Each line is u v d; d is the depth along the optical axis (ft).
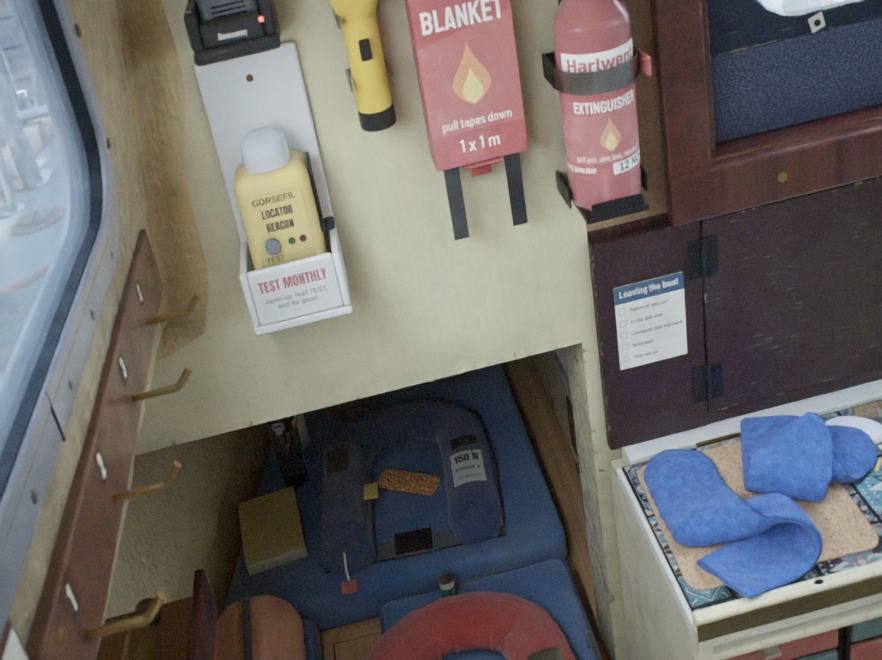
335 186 3.772
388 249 3.917
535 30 3.636
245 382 4.070
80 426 2.359
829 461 3.964
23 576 1.869
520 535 5.853
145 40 3.434
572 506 6.360
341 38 3.539
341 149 3.714
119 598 5.399
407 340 4.107
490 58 3.490
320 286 3.592
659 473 4.214
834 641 4.235
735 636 3.595
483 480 6.026
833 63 4.003
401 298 4.019
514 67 3.517
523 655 4.889
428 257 3.959
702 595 3.691
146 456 6.187
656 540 3.979
